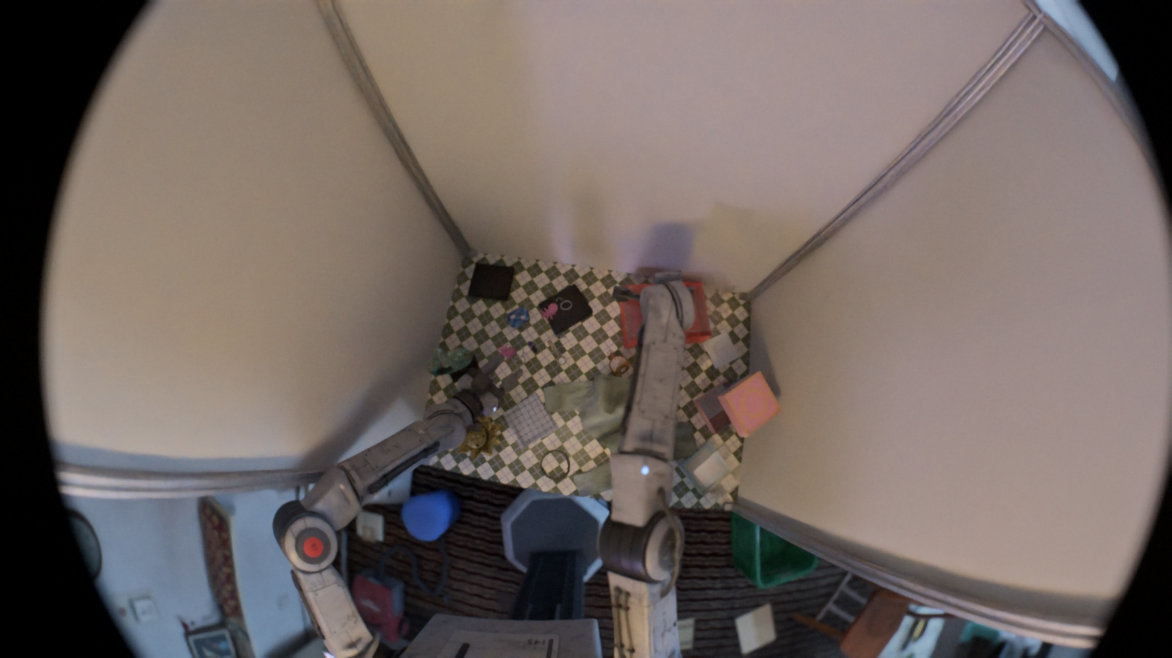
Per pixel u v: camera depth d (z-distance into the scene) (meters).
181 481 0.125
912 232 0.352
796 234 0.618
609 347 0.876
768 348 0.794
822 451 0.510
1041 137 0.105
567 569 1.089
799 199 0.517
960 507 0.211
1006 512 0.147
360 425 0.519
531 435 0.801
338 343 0.444
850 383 0.473
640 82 0.362
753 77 0.319
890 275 0.401
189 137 0.103
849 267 0.507
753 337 0.892
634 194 0.600
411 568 1.372
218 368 0.208
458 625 0.442
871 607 1.051
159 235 0.103
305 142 0.277
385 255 0.541
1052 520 0.085
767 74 0.309
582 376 0.851
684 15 0.258
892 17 0.167
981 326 0.232
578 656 0.379
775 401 0.653
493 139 0.488
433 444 0.527
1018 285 0.178
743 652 1.356
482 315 0.871
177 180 0.108
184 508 0.425
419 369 0.747
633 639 0.325
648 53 0.317
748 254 0.733
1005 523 0.143
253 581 0.678
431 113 0.424
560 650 0.395
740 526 1.487
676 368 0.442
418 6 0.237
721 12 0.244
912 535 0.267
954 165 0.255
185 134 0.096
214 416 0.198
